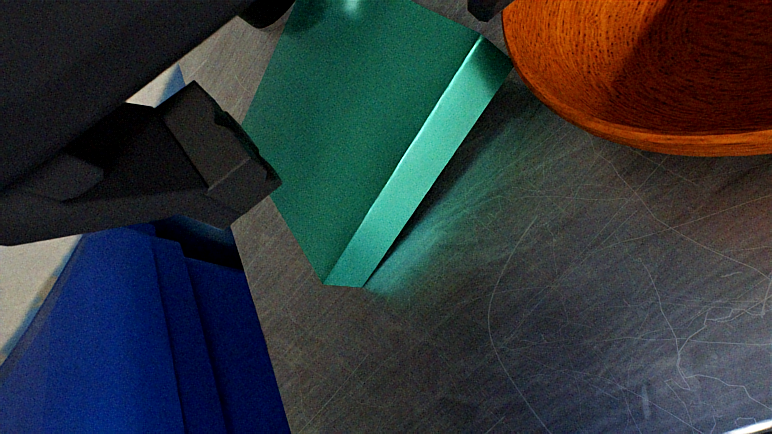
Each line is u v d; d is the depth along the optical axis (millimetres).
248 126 286
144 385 388
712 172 134
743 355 121
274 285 270
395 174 179
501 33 198
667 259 135
